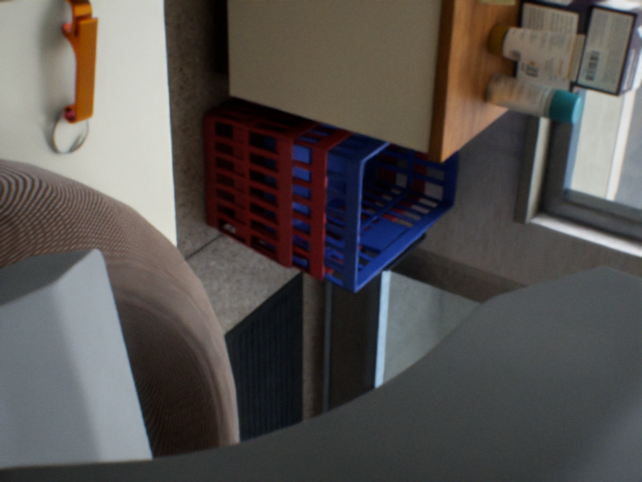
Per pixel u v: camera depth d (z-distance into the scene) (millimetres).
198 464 100
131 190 633
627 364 114
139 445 190
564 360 114
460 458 96
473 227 2223
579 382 109
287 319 2445
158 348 534
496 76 1728
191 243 2026
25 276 162
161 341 530
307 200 1859
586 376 110
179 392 567
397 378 110
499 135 2094
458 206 2221
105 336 177
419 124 1662
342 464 97
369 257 1988
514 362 113
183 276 526
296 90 1768
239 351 2302
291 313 2456
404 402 105
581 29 1701
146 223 509
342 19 1657
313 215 1864
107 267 464
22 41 524
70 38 544
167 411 575
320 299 2573
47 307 153
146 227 505
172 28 1784
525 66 1788
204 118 1928
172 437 589
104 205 478
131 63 599
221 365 574
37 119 549
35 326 151
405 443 99
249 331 2313
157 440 591
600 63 1719
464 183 2188
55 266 166
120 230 478
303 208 2063
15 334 147
